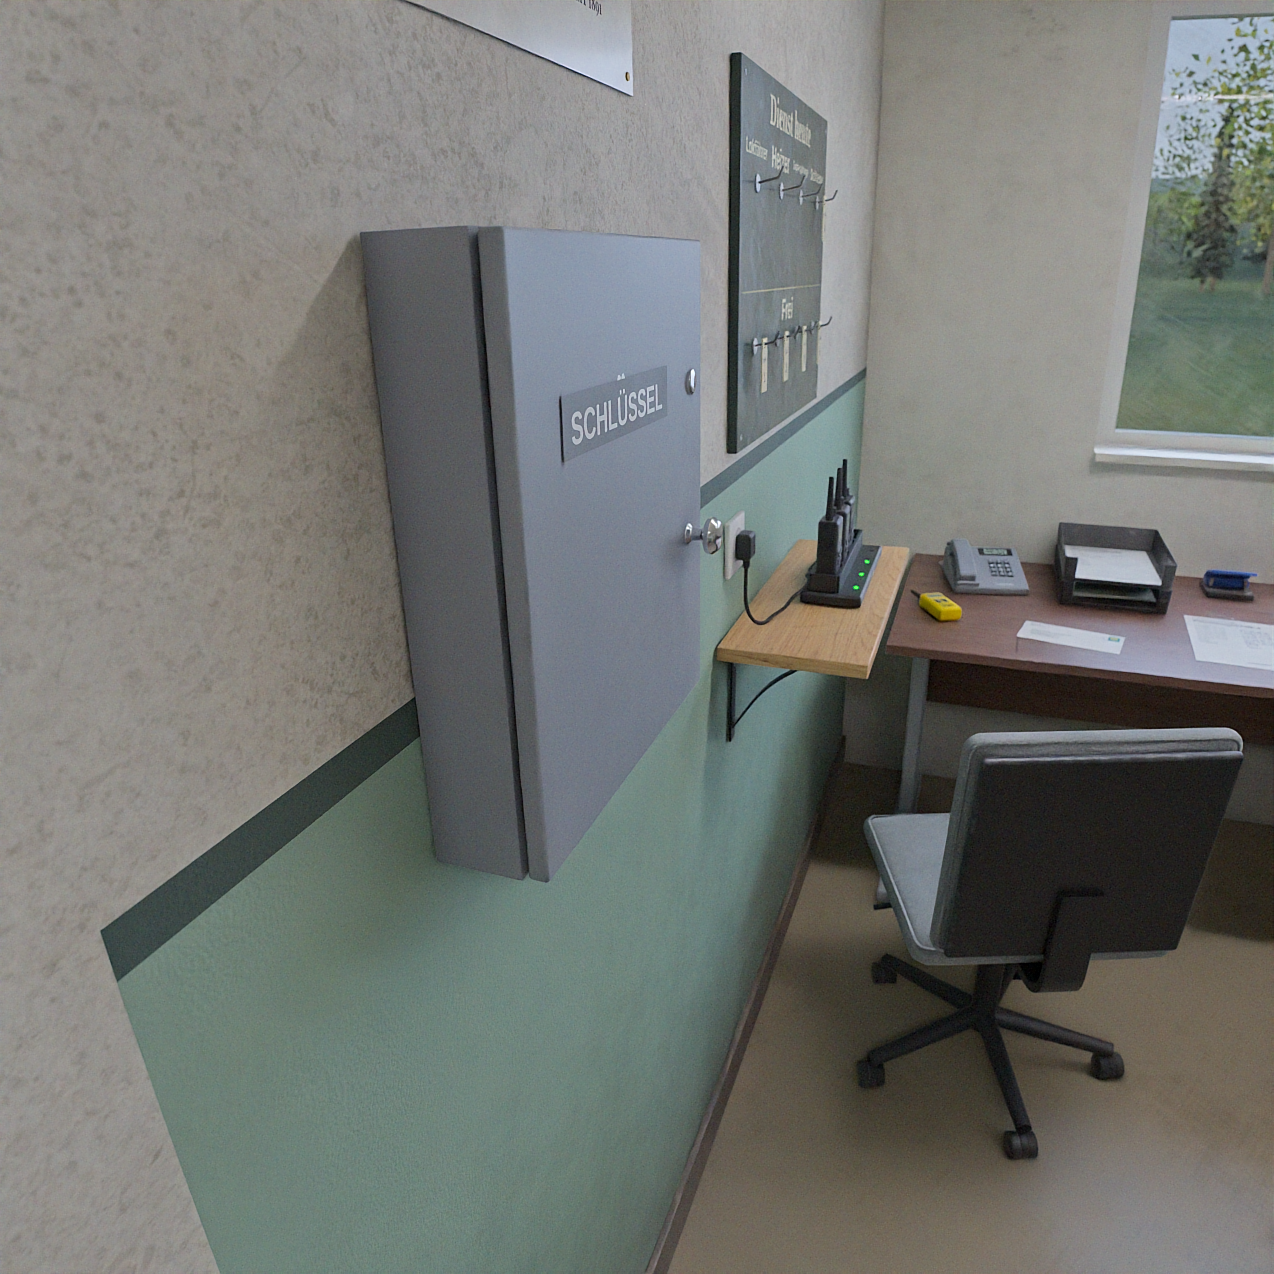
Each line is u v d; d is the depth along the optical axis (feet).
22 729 1.159
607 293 2.000
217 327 1.385
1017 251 7.684
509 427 1.687
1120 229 7.354
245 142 1.385
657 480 2.450
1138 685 8.080
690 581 2.844
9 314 1.076
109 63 1.149
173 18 1.229
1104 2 6.814
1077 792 4.400
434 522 1.819
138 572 1.305
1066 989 4.950
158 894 1.402
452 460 1.752
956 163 7.599
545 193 2.314
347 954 1.892
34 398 1.121
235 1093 1.609
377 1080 2.049
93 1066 1.313
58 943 1.240
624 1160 3.994
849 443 7.948
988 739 4.394
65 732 1.220
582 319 1.897
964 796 4.534
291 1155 1.778
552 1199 3.198
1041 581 8.008
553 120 2.304
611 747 2.354
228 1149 1.604
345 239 1.633
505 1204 2.809
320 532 1.670
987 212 7.655
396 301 1.670
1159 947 4.883
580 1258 3.573
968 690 8.657
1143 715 8.159
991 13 7.106
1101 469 8.079
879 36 7.189
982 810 4.450
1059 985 4.914
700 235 3.513
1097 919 4.720
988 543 8.668
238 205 1.390
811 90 5.061
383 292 1.673
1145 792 4.400
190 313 1.333
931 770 9.730
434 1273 2.407
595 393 1.994
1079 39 6.964
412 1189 2.249
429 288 1.638
